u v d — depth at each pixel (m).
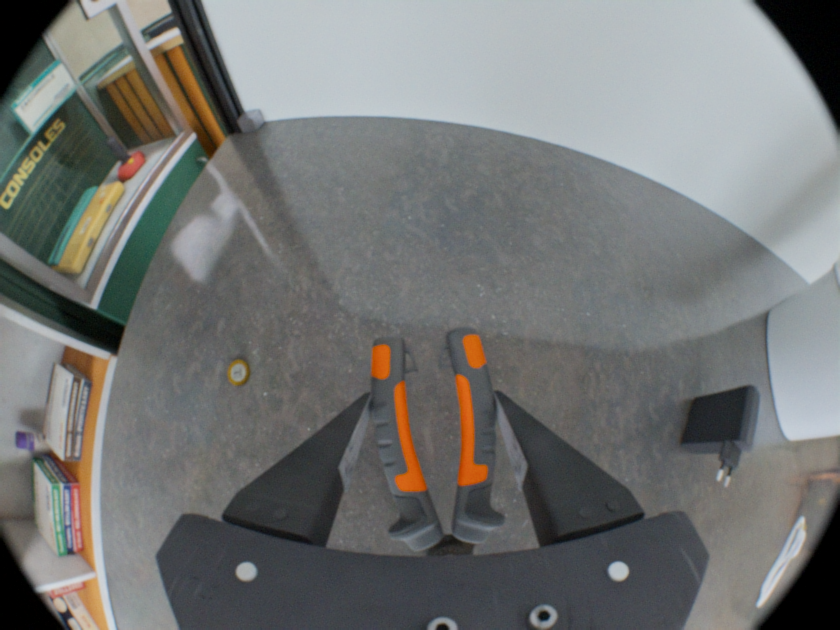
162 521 0.169
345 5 0.192
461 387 0.154
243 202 0.293
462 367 0.156
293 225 0.279
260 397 0.220
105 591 0.236
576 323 0.246
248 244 0.272
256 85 0.291
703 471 0.186
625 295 0.257
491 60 0.245
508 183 0.303
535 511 0.082
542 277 0.261
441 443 0.211
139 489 0.178
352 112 0.344
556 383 0.227
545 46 0.210
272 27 0.209
